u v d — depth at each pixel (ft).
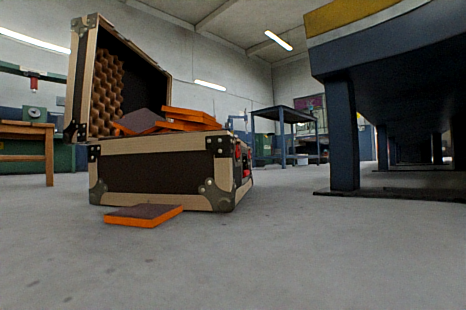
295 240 0.792
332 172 1.812
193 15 17.902
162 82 3.158
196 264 0.620
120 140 1.499
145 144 1.443
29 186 2.972
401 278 0.442
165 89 3.145
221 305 0.412
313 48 1.764
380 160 4.308
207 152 1.364
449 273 0.453
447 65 1.443
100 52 1.874
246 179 2.197
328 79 1.809
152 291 0.457
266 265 0.600
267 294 0.447
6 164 8.380
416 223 0.811
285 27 20.138
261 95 26.961
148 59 2.497
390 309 0.351
